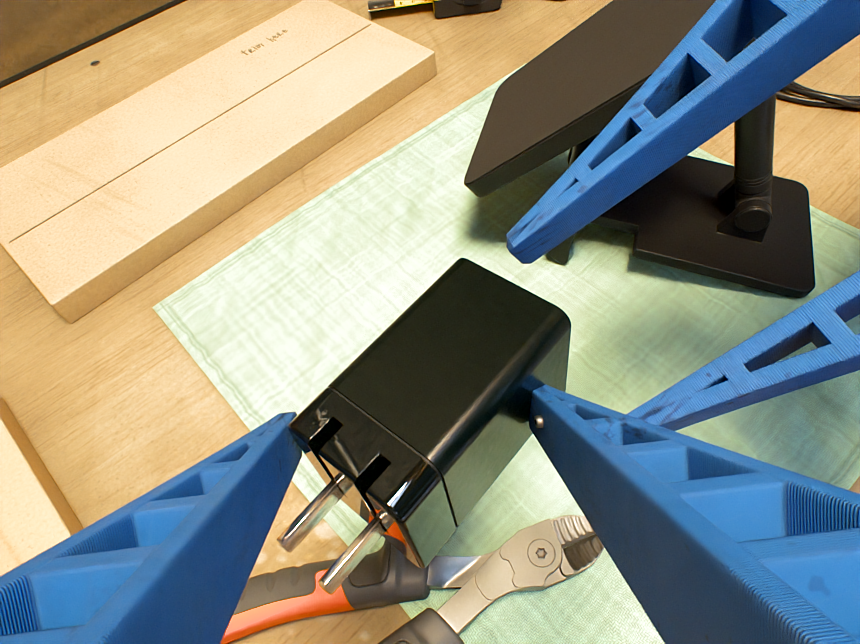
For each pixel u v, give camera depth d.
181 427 0.299
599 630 0.232
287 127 0.397
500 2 0.485
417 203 0.371
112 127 0.414
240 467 0.093
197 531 0.070
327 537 0.262
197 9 0.534
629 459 0.078
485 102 0.422
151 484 0.283
